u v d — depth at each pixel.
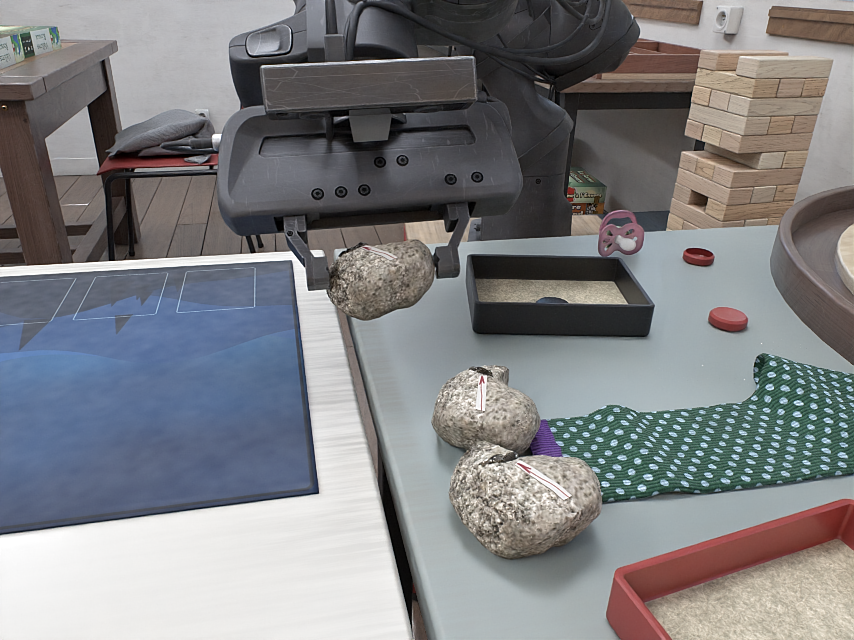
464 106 0.411
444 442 0.431
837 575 0.335
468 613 0.316
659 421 0.451
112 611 0.312
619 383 0.501
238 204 0.423
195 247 2.719
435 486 0.394
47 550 0.343
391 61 0.385
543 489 0.335
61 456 0.406
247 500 0.377
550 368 0.517
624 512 0.379
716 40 1.928
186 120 2.270
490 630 0.308
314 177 0.434
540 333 0.562
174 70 3.484
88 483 0.385
